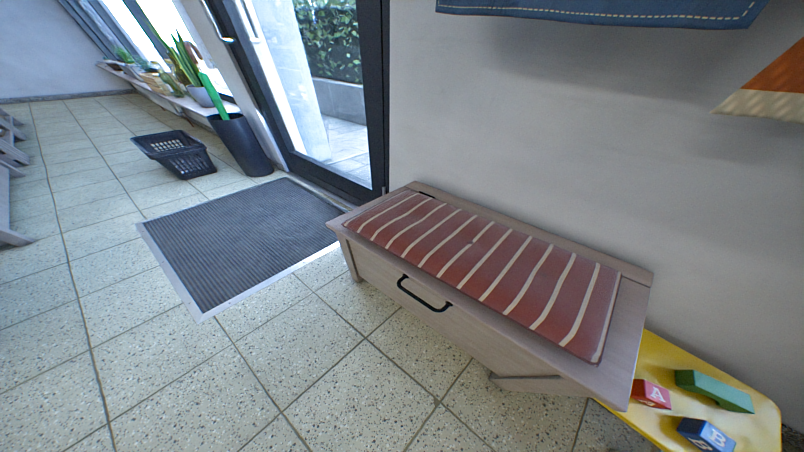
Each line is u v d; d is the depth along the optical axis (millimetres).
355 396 629
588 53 355
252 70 1039
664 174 393
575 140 440
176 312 802
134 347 710
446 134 609
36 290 854
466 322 498
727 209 374
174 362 681
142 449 539
